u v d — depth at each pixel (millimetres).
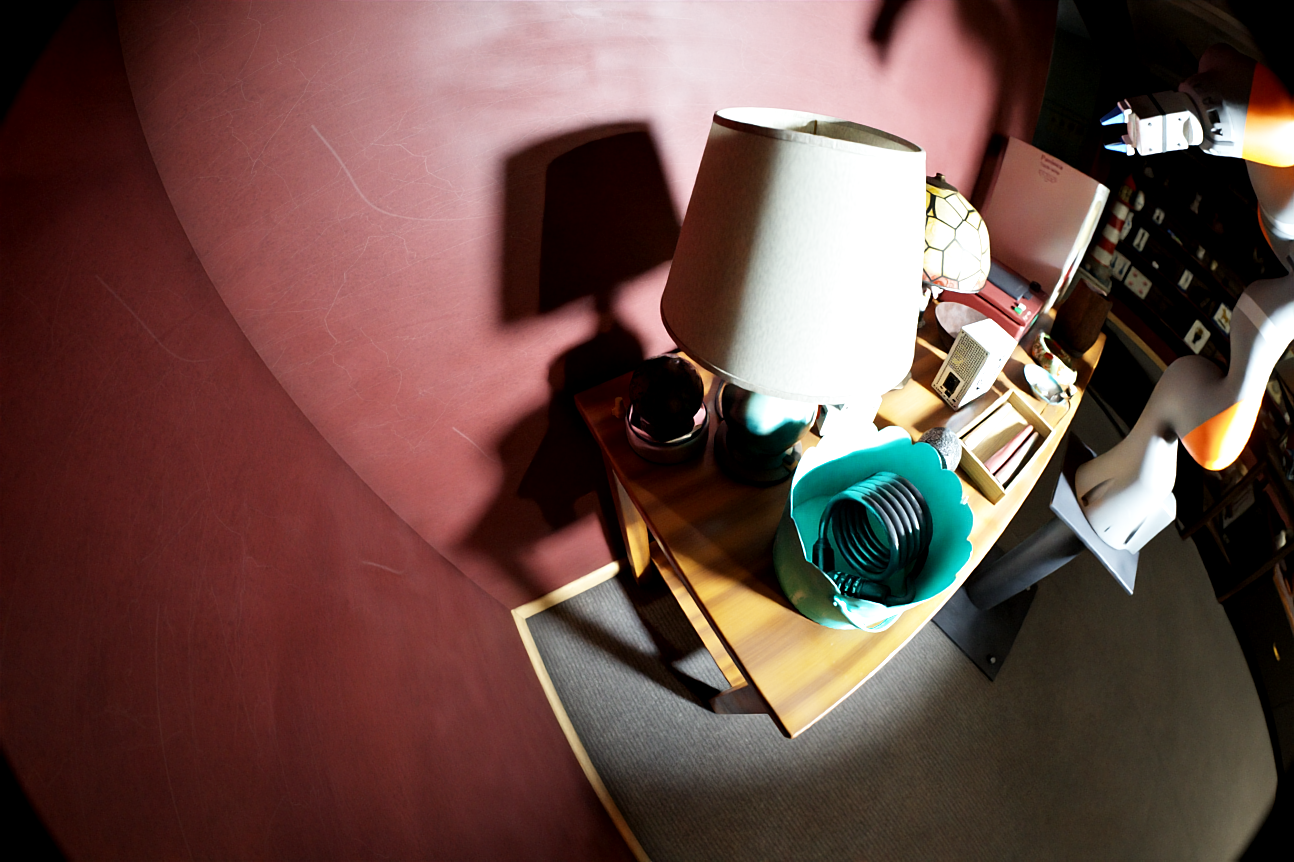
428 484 583
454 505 646
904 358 272
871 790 707
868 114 470
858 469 421
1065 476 615
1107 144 186
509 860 280
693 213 263
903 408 544
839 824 661
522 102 298
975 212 343
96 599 56
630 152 390
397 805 209
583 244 451
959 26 356
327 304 330
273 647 193
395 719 296
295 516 302
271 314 294
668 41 303
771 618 376
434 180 312
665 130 386
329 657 255
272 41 123
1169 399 334
